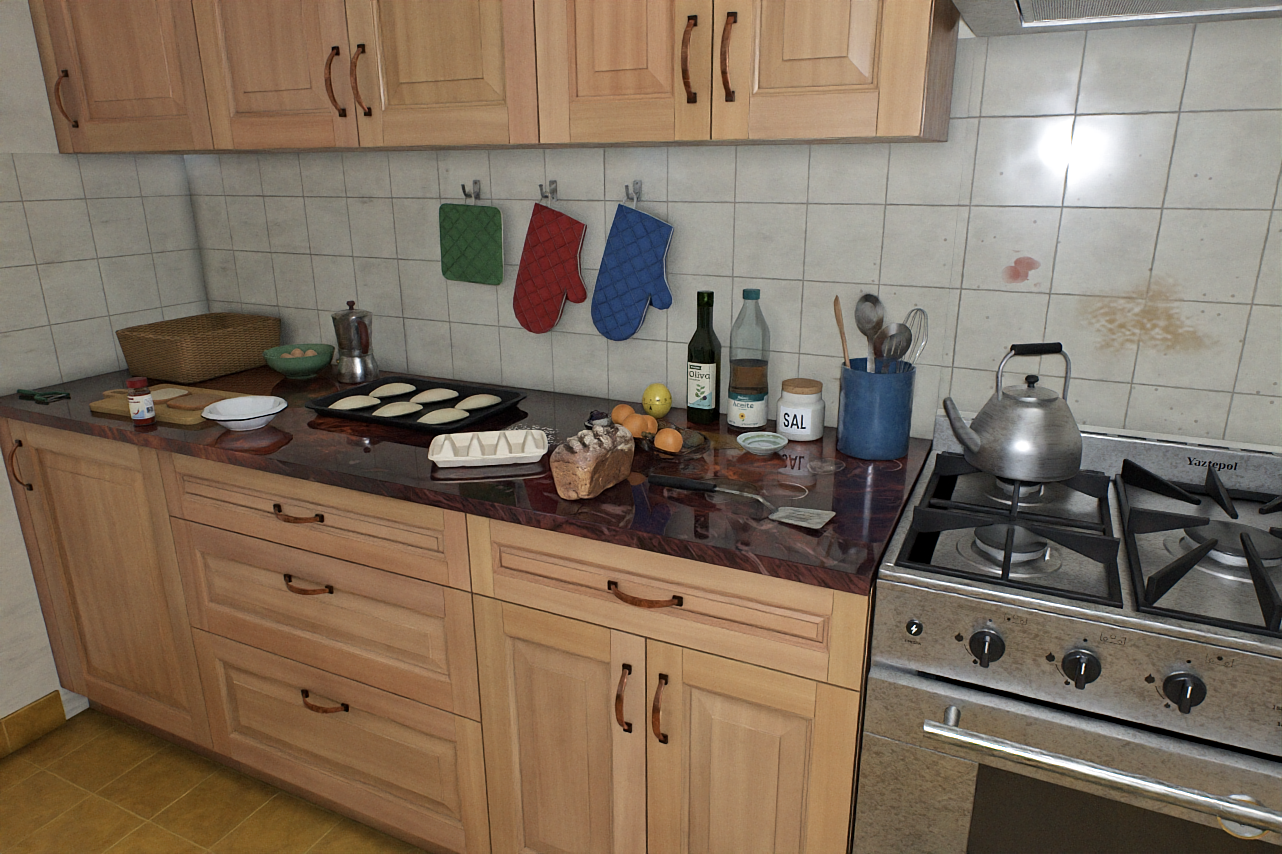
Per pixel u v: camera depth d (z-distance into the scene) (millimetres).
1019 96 1422
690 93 1315
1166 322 1419
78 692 2183
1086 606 1024
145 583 1902
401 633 1567
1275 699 959
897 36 1178
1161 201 1375
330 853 1802
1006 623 1071
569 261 1842
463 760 1587
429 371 2162
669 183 1737
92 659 2105
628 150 1757
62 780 2022
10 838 1848
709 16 1284
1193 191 1352
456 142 1544
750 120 1300
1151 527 1219
